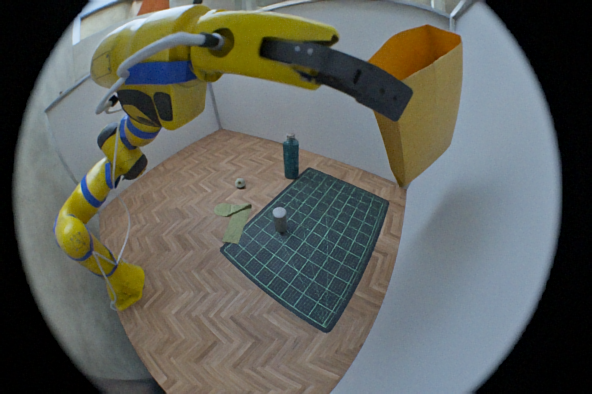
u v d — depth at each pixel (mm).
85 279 267
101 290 338
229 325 340
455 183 245
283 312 374
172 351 244
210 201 694
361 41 426
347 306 372
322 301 389
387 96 87
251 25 60
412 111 112
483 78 106
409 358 111
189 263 476
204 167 901
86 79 258
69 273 175
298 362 265
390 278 412
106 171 294
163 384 137
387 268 439
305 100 765
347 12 355
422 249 305
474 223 144
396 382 86
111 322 252
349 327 326
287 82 87
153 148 912
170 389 132
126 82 74
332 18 406
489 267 77
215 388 183
